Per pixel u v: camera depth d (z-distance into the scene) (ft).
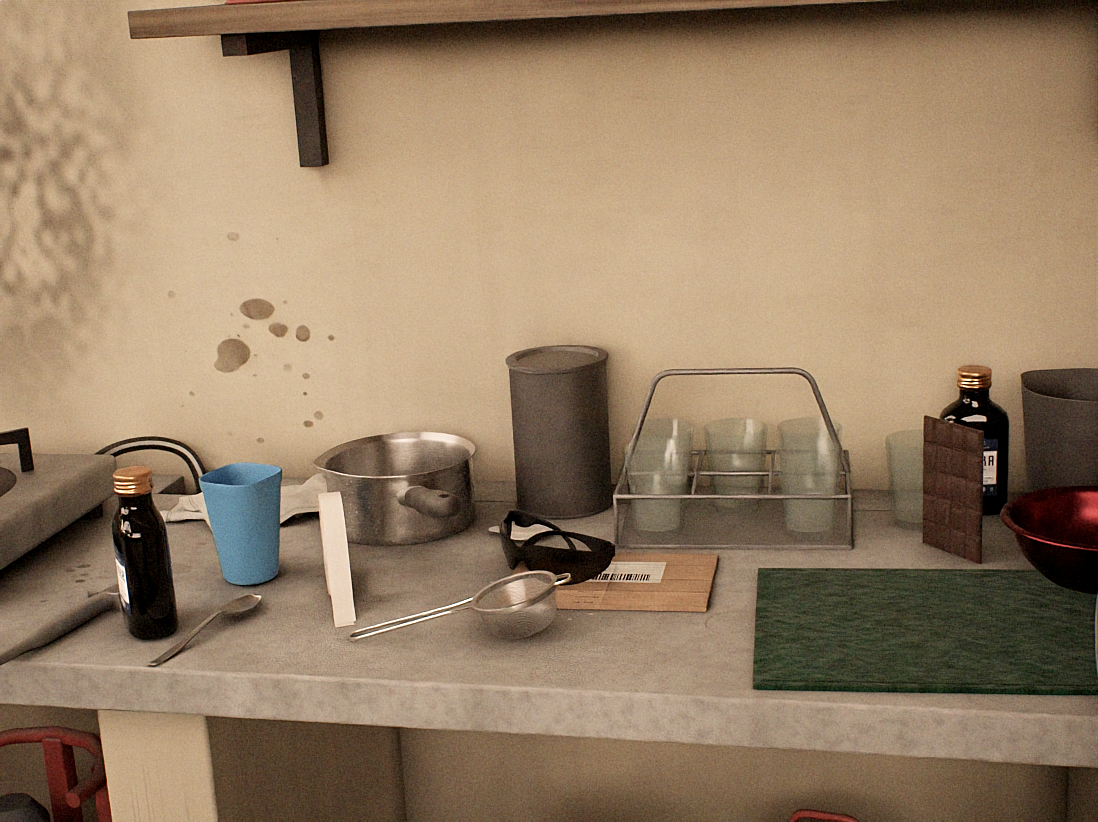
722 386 5.369
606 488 5.268
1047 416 4.673
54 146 5.699
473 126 5.327
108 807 5.542
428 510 4.443
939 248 5.083
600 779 5.874
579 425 5.137
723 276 5.268
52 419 6.001
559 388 5.093
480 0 4.544
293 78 5.351
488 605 4.378
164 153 5.609
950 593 4.388
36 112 5.680
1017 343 5.106
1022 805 5.522
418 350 5.587
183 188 5.628
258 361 5.740
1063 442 4.659
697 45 5.088
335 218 5.527
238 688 4.185
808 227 5.161
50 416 6.000
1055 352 5.087
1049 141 4.921
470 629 4.369
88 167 5.690
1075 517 4.629
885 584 4.477
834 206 5.124
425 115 5.355
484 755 5.960
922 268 5.112
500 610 4.199
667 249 5.287
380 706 4.100
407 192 5.441
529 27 5.196
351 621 4.469
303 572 4.867
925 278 5.118
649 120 5.187
